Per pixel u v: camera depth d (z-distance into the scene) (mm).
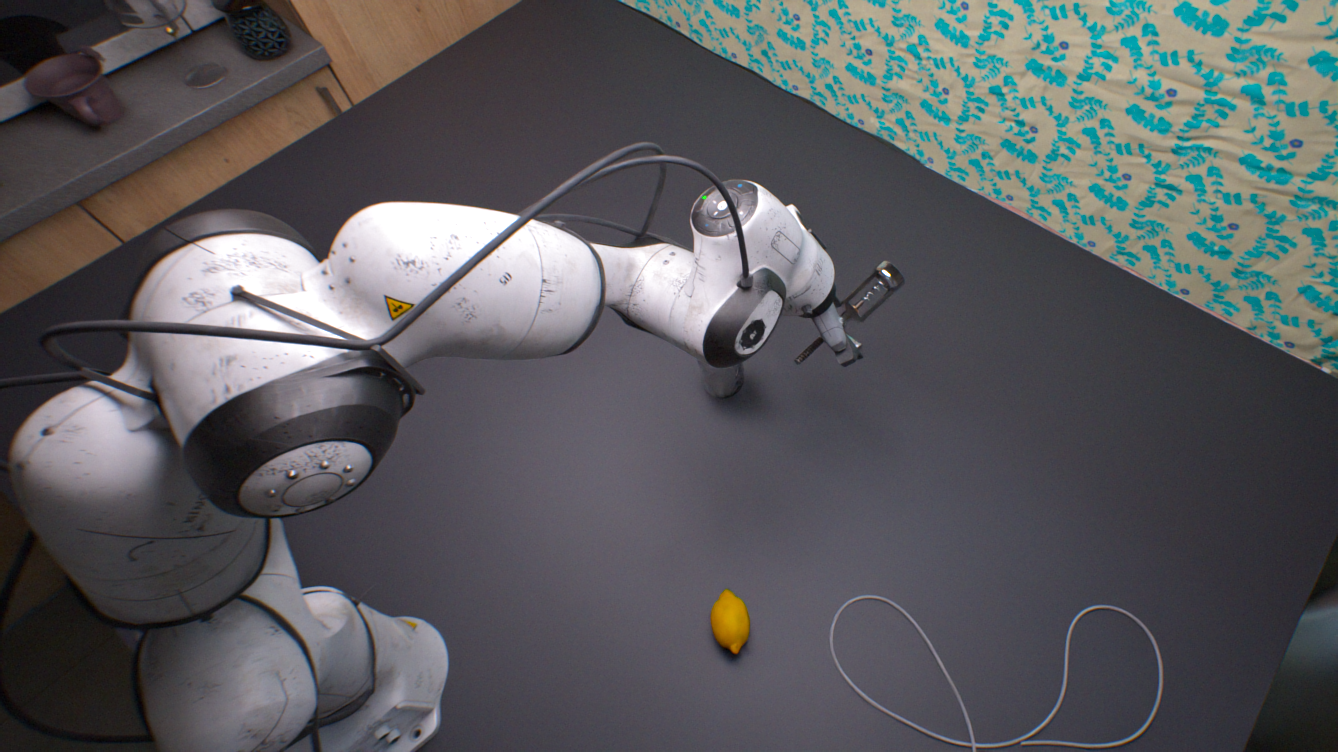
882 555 1054
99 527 493
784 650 992
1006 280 1298
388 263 494
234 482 447
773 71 1549
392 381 504
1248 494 1094
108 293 1314
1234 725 944
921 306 1273
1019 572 1040
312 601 805
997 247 1336
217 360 462
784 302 792
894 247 1340
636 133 1502
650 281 797
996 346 1229
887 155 1459
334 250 511
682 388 1198
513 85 1581
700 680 975
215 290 486
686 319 764
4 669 1818
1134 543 1059
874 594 1027
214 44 1558
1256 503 1088
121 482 483
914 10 1240
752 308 756
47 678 1804
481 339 547
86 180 1381
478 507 1101
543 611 1023
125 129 1432
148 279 510
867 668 979
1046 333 1241
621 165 622
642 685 973
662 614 1018
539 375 1215
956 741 932
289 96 1600
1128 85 1091
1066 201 1296
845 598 1025
